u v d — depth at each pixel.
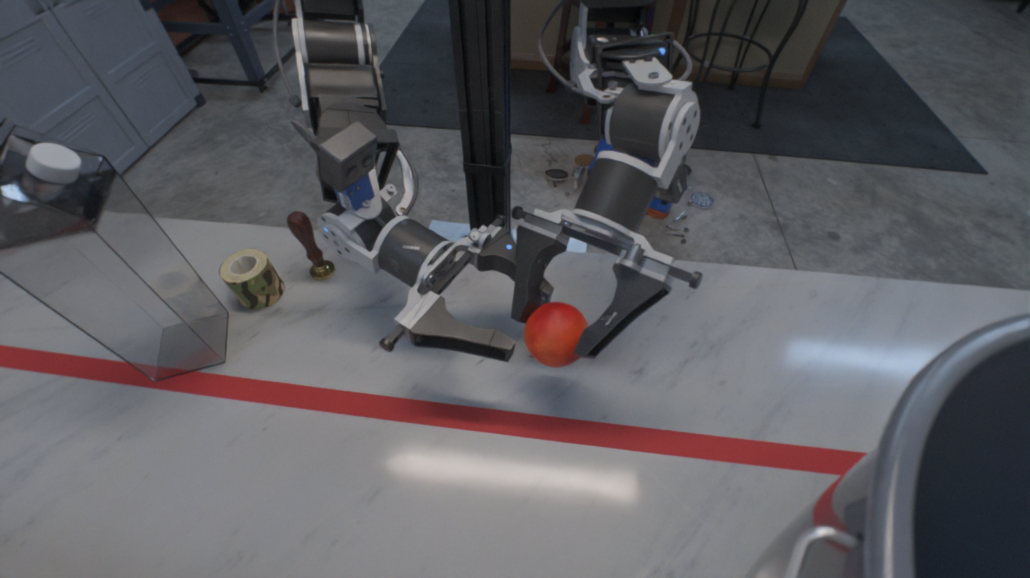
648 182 0.344
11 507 0.373
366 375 0.460
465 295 0.528
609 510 0.382
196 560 0.353
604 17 0.495
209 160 1.948
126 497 0.381
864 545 0.135
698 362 0.475
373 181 0.415
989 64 2.700
